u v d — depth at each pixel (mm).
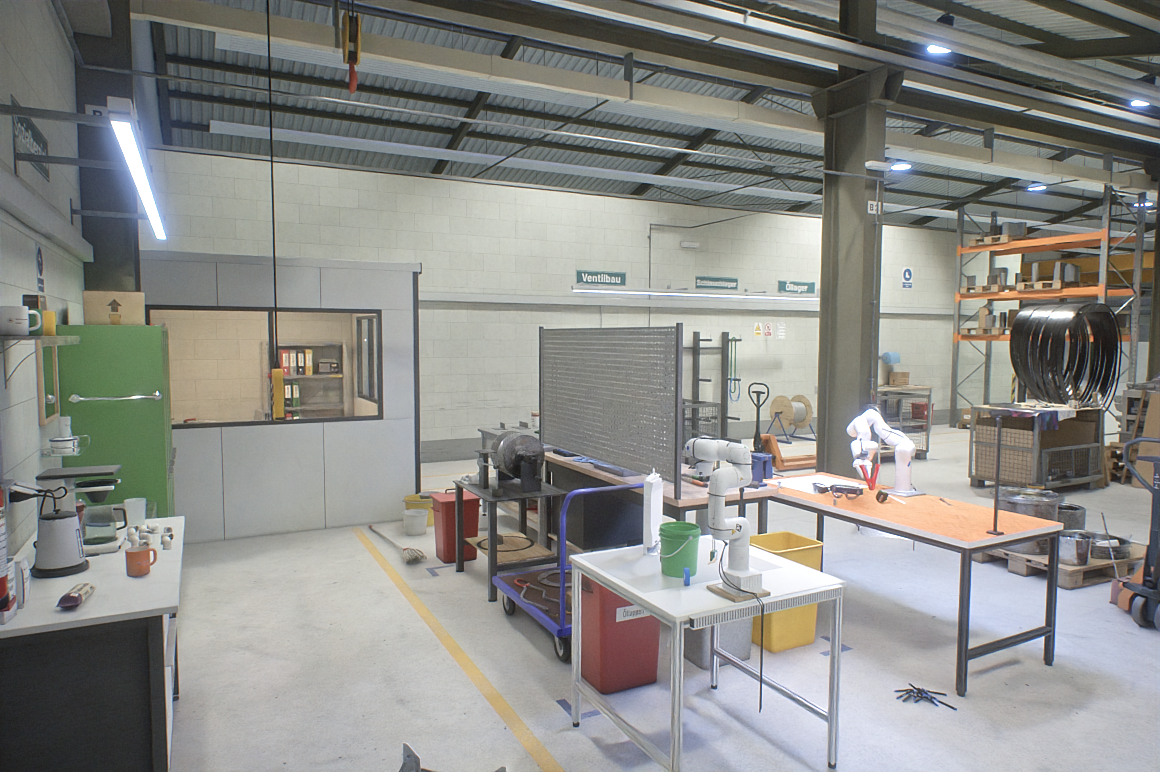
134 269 5345
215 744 3298
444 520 5877
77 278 4902
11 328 2414
